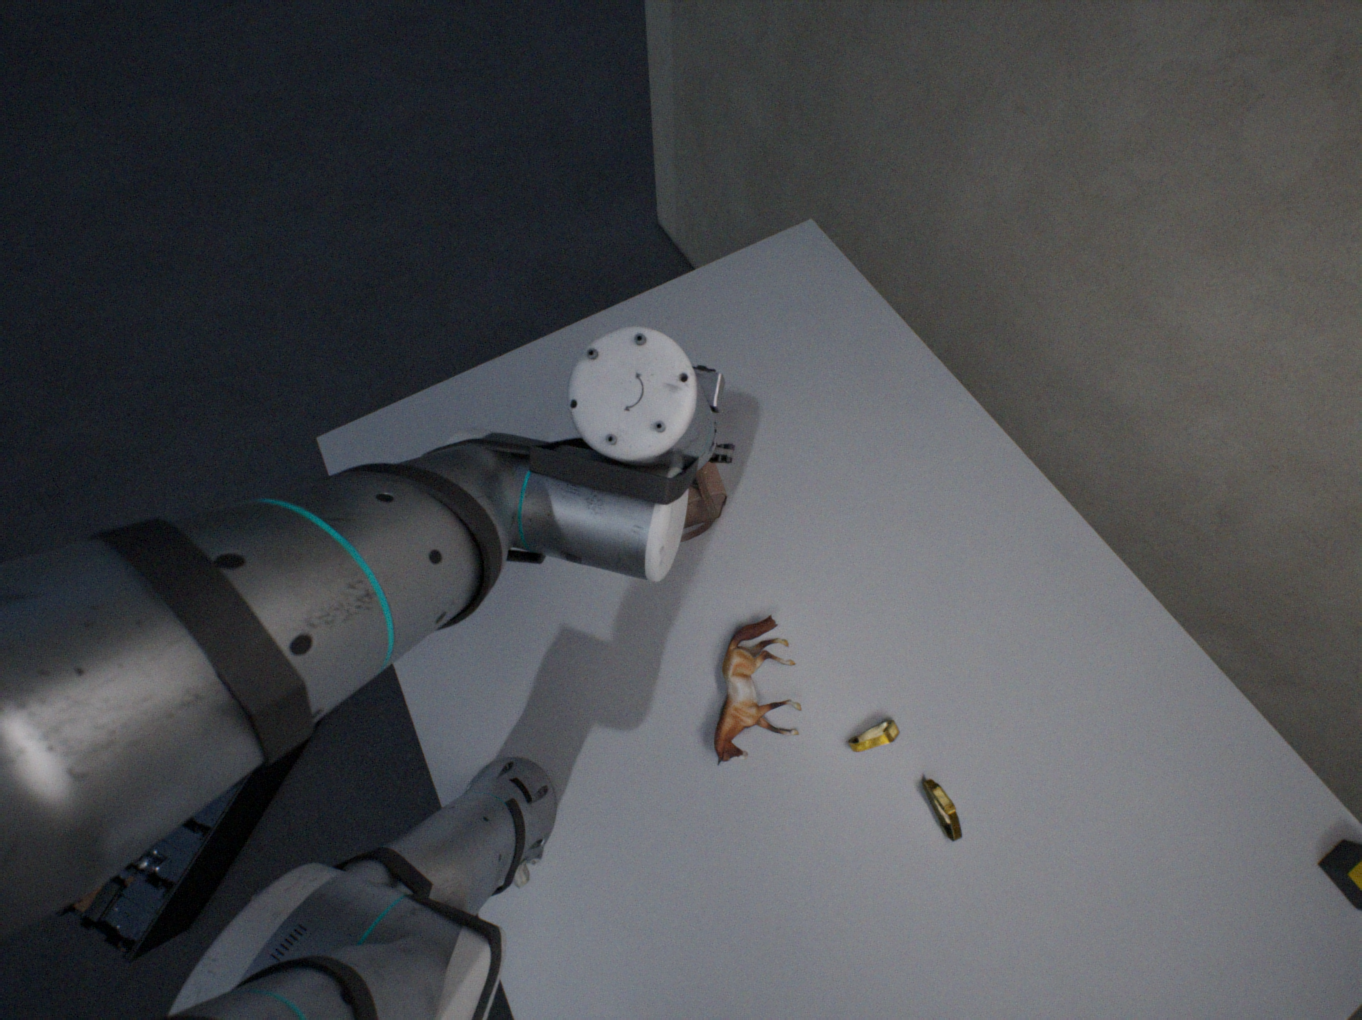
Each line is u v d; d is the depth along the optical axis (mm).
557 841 672
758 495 857
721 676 750
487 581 260
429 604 222
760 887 655
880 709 734
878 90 985
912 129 962
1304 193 573
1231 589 865
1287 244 604
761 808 687
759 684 746
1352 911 648
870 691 743
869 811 687
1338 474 668
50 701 109
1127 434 890
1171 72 618
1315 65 523
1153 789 698
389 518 211
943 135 914
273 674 144
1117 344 830
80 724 112
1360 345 593
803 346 972
